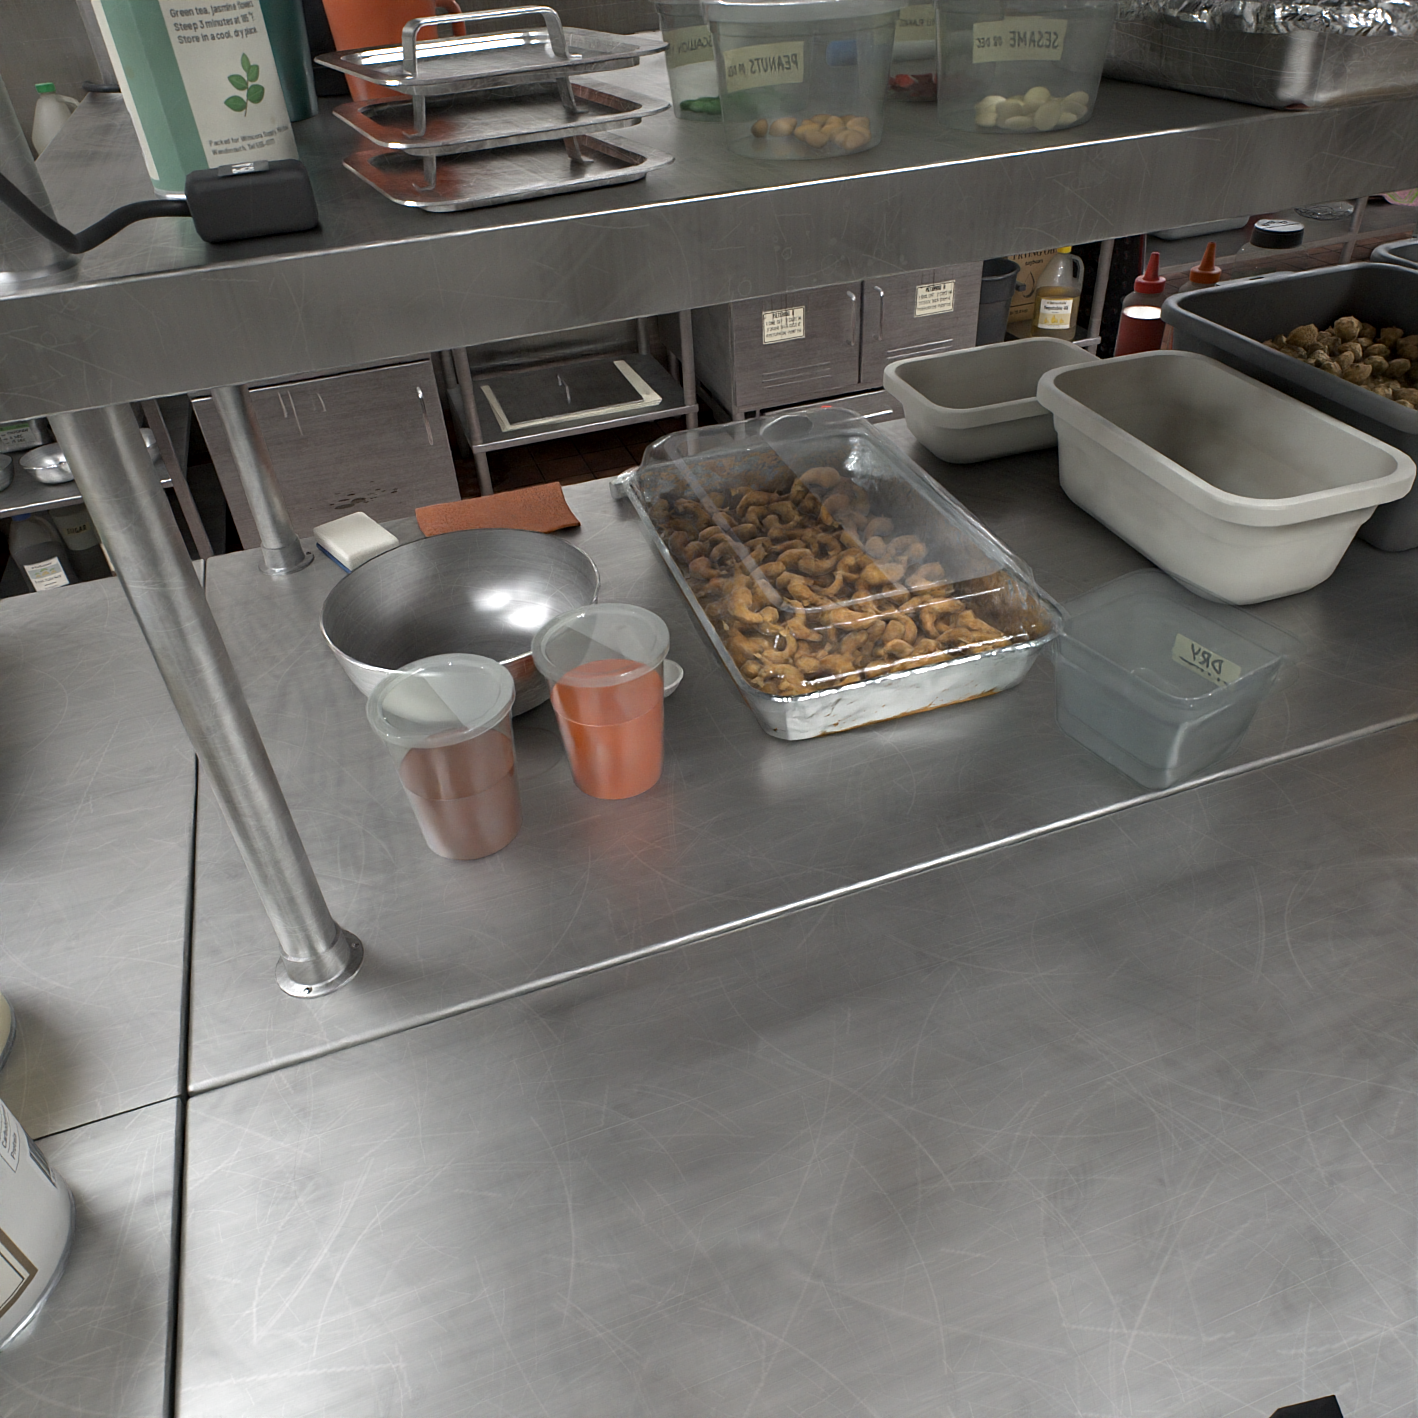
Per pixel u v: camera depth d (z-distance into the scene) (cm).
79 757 108.1
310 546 140.8
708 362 340.2
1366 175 70.8
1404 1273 62.7
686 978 82.3
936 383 156.0
